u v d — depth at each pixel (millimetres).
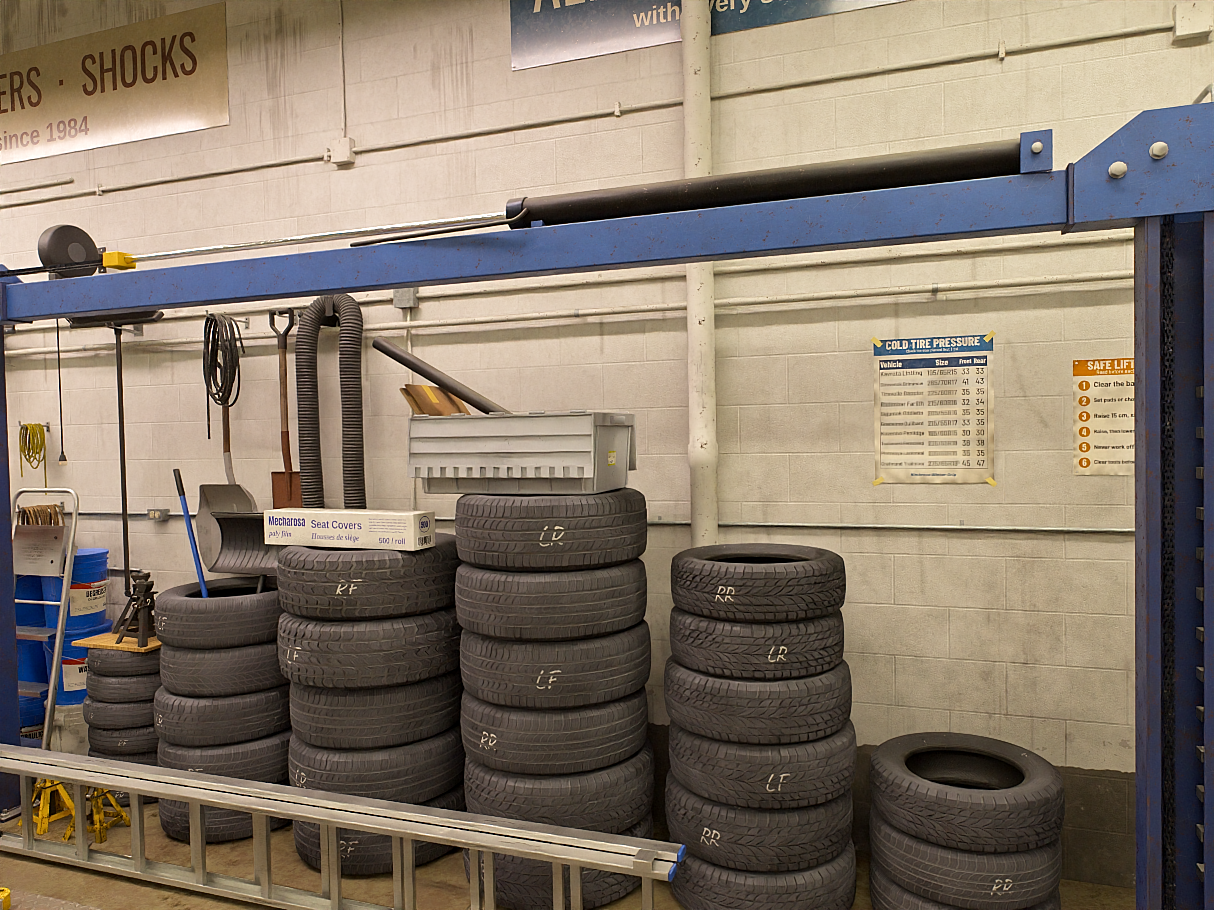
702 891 2902
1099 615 3092
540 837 2744
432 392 3455
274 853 3481
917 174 2472
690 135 3417
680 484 3602
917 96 3238
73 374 4753
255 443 4345
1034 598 3162
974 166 2419
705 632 2900
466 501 3110
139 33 4501
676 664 3069
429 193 3958
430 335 3982
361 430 3972
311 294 3252
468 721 3119
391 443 4073
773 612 2814
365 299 4067
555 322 3768
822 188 2569
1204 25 2886
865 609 3366
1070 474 3108
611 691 3021
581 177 3704
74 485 4779
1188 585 2365
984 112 3162
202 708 3542
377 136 4042
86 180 4671
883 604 3343
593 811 2976
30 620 4423
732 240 2650
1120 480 3055
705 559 3177
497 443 3107
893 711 3344
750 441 3496
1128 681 3068
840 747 2885
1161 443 2375
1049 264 3107
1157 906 2312
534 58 3752
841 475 3379
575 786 2965
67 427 4782
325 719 3259
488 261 2935
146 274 3453
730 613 2838
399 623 3258
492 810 3025
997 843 2604
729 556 3288
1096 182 2295
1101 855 3116
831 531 3400
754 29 3434
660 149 3581
